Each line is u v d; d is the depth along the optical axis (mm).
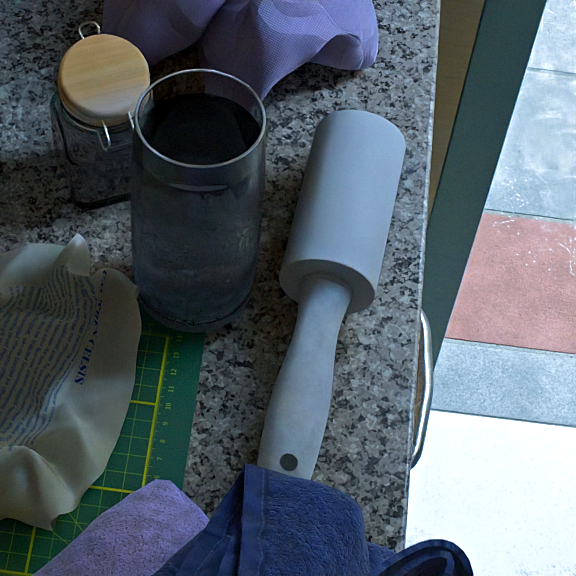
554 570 1700
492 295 1889
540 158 2007
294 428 733
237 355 793
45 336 766
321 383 749
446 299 1399
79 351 773
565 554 1711
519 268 1913
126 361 773
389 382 791
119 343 777
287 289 798
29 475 722
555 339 1861
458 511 1731
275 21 833
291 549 666
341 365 794
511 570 1697
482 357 1841
